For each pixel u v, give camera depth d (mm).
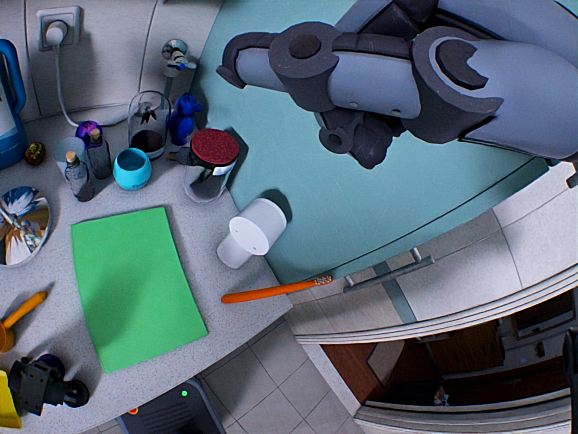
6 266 121
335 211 260
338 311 918
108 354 174
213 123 409
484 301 447
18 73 94
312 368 1185
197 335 259
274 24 229
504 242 386
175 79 408
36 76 156
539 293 298
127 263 249
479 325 1415
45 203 193
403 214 199
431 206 176
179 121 351
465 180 146
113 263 236
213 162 280
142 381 187
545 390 532
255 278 369
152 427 443
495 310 409
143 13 218
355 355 1410
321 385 1144
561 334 782
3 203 135
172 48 319
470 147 134
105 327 190
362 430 1055
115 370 169
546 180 267
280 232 275
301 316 1139
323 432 942
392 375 1487
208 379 852
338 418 1047
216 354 266
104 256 232
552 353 743
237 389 895
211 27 331
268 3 220
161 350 220
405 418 823
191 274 309
